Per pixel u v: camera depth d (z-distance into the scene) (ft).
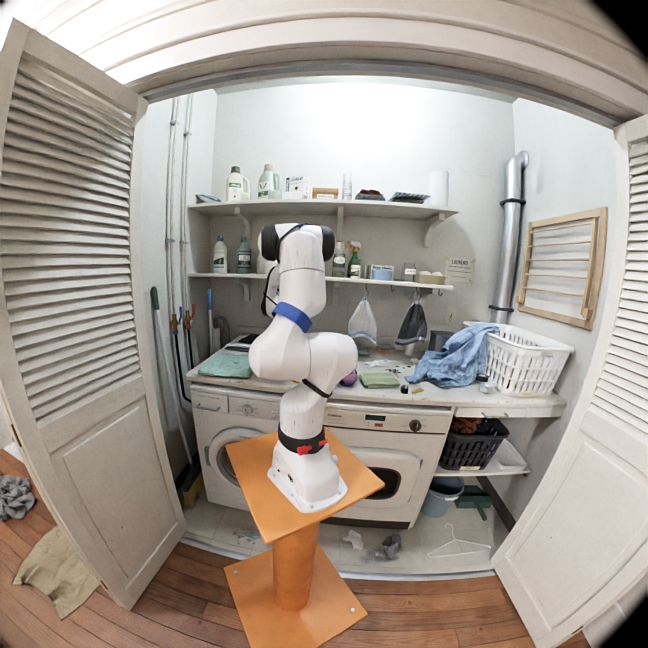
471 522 3.718
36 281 1.519
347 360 1.733
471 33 1.292
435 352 4.003
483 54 1.336
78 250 1.832
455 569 2.890
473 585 2.566
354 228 4.891
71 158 1.562
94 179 1.832
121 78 1.825
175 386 4.485
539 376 2.885
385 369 4.150
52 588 1.979
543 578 1.847
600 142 1.973
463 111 3.923
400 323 5.176
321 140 4.566
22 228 1.341
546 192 3.258
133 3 1.610
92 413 2.066
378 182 4.601
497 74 1.494
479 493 4.353
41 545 2.549
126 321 2.513
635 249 1.459
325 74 1.960
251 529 3.812
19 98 1.000
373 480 1.908
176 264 4.264
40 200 1.403
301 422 1.769
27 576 1.940
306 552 2.109
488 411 3.057
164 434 4.132
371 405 3.306
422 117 4.120
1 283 1.220
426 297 4.773
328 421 3.392
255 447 2.294
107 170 1.941
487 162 4.103
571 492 1.940
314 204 4.132
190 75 1.901
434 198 3.913
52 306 1.672
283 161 4.783
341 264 4.338
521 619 1.848
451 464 3.492
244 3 1.543
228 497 4.131
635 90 0.994
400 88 4.030
